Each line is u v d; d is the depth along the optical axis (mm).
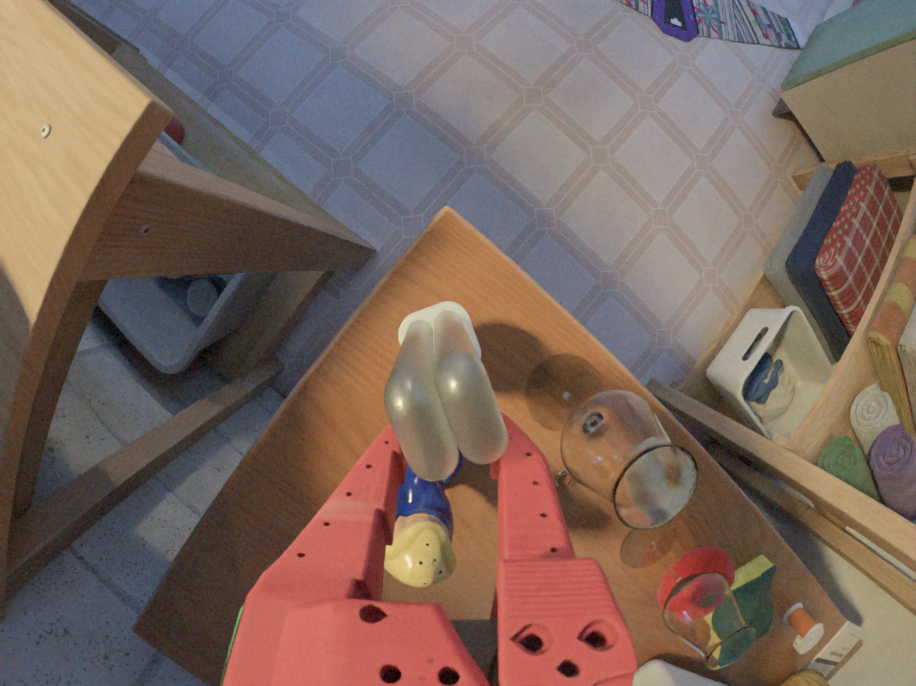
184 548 254
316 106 898
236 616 265
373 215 947
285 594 63
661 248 988
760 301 878
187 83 862
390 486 98
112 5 783
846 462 465
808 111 796
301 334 980
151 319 623
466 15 876
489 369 242
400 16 869
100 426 467
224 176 782
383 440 110
